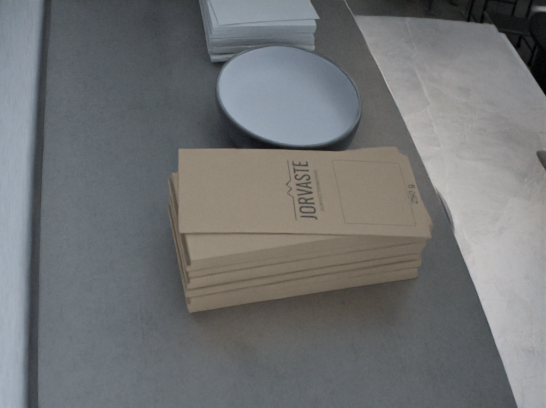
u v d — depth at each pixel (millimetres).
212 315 606
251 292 598
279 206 581
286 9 778
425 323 599
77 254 645
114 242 651
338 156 614
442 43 2352
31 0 775
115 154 715
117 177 697
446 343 588
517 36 3911
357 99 700
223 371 577
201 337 595
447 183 1944
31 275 675
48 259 643
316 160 611
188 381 573
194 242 564
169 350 589
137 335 597
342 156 614
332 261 592
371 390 565
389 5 3996
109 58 808
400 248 593
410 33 2375
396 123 742
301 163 609
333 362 580
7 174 569
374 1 4013
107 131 735
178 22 848
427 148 2024
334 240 567
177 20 851
